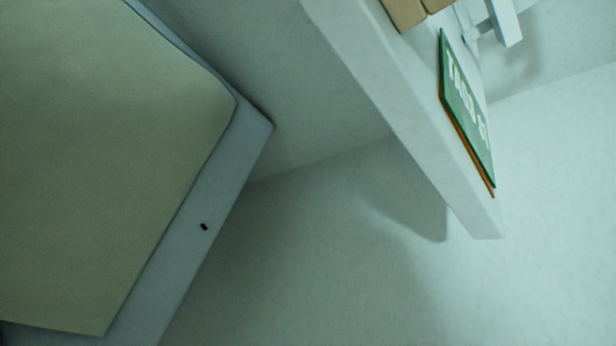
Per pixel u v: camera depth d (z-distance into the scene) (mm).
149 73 386
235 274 601
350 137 572
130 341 319
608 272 225
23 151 284
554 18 313
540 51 344
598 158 279
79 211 301
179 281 372
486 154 174
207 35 468
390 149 511
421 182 414
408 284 330
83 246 294
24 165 282
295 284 458
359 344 324
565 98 343
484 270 285
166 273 362
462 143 144
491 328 252
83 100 332
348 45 99
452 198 155
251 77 516
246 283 553
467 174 138
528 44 342
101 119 341
